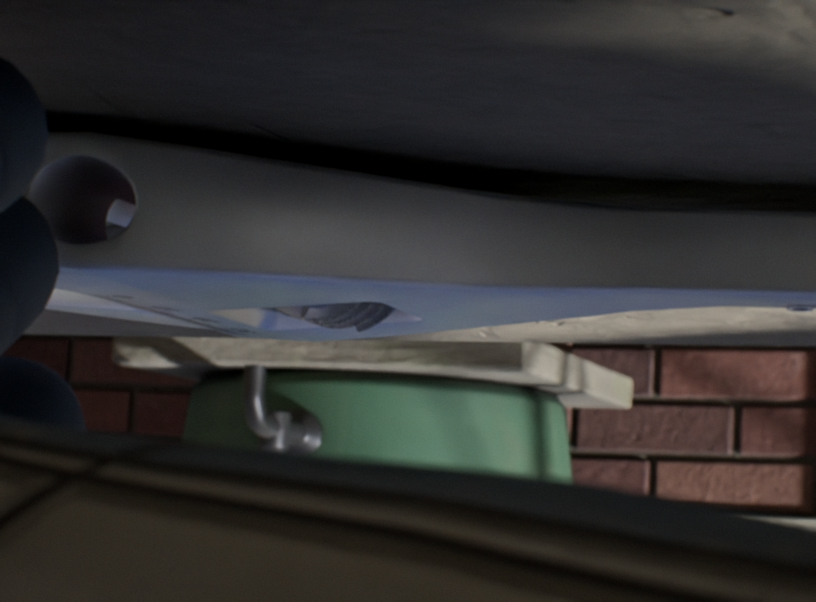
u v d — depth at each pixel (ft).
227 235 0.591
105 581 0.198
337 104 0.557
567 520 0.194
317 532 0.197
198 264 0.587
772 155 0.591
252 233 0.595
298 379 7.188
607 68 0.499
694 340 1.086
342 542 0.194
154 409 9.556
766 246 0.627
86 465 0.218
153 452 0.221
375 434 7.078
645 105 0.537
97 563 0.200
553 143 0.593
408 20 0.464
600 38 0.470
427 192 0.619
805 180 0.625
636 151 0.597
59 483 0.214
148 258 0.581
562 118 0.559
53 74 0.536
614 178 0.641
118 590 0.197
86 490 0.212
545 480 0.206
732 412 8.593
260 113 0.573
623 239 0.631
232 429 7.286
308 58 0.506
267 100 0.556
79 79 0.541
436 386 7.162
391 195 0.614
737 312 0.958
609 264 0.630
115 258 0.578
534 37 0.473
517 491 0.201
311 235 0.602
